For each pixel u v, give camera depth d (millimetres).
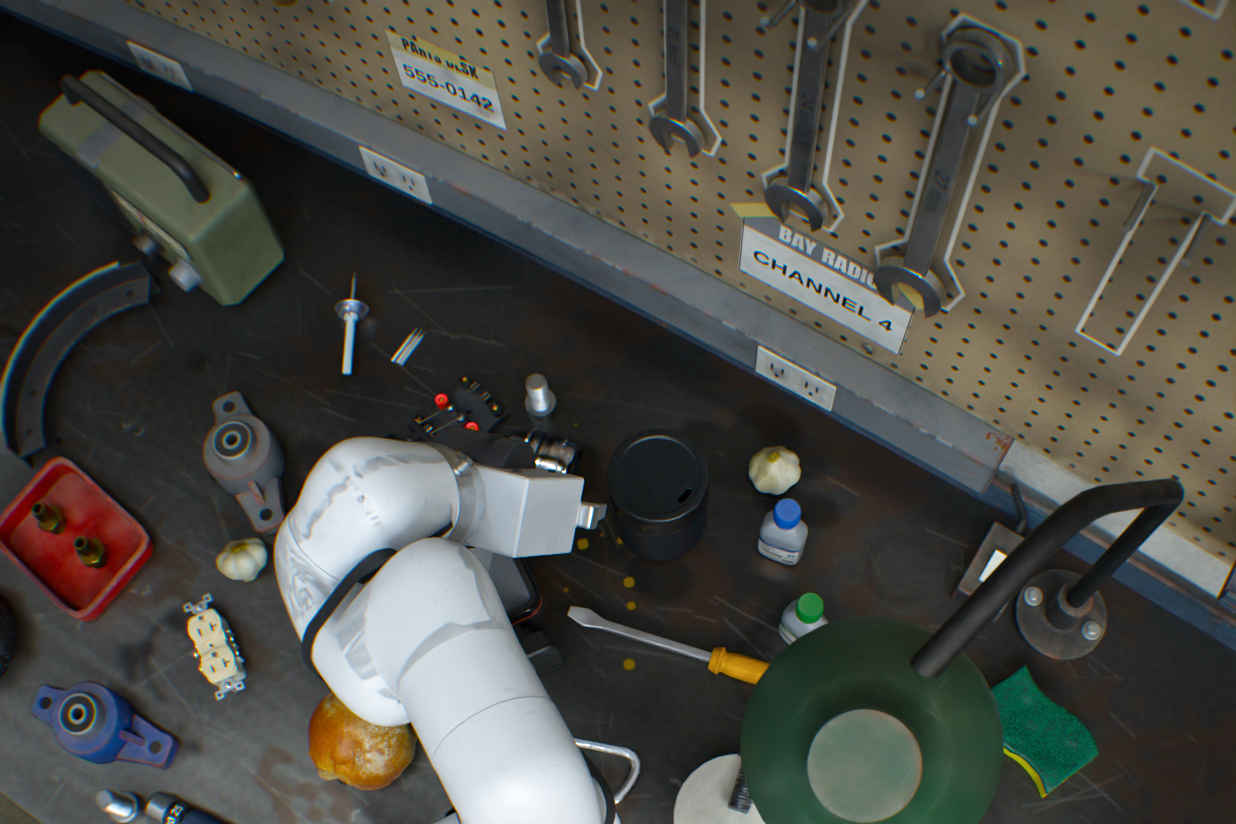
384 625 805
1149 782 1254
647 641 1265
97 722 1200
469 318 1364
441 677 780
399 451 864
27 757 1254
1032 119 797
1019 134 817
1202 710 1270
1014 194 876
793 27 839
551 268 1375
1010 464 1274
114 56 1439
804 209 1010
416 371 1350
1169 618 1292
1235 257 802
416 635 793
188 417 1338
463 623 795
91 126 1251
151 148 1184
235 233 1262
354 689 827
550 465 1264
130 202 1244
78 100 1253
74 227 1396
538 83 1068
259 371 1350
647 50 948
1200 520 1119
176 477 1323
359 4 1087
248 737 1260
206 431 1335
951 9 745
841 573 1300
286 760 1255
